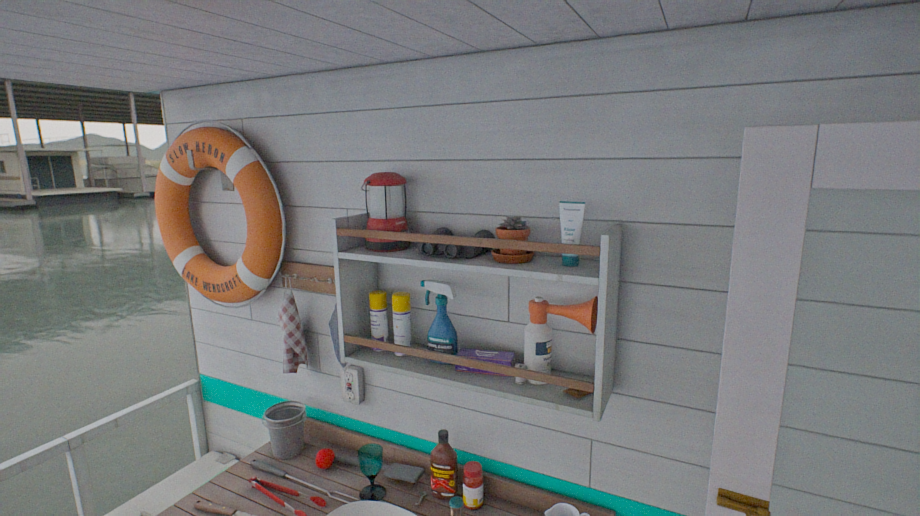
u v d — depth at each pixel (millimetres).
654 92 1020
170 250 1723
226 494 1401
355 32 977
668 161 1032
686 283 1061
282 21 890
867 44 851
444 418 1437
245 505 1355
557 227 1171
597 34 1030
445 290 1246
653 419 1151
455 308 1347
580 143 1109
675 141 1019
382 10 833
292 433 1547
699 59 971
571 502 1268
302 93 1452
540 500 1309
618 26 959
